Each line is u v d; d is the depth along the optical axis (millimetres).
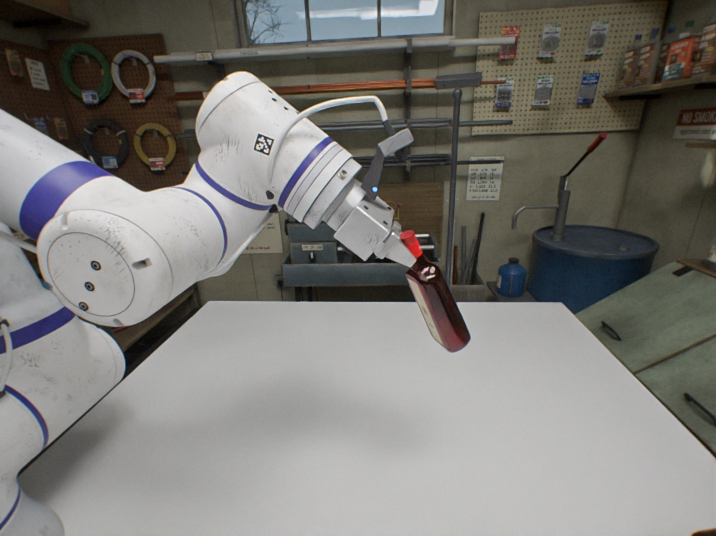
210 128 364
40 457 698
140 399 847
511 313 1175
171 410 808
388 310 1230
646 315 1404
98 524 571
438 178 2145
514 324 1108
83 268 266
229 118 357
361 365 944
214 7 1888
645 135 1934
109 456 695
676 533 525
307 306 1282
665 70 1528
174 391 870
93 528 565
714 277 1358
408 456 671
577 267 1713
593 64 1860
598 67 1864
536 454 663
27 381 518
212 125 362
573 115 1954
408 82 1788
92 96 2015
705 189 1578
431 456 669
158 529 560
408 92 1805
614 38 1813
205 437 731
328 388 863
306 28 1970
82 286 273
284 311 1252
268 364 963
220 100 354
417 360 955
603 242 1834
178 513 583
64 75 1994
